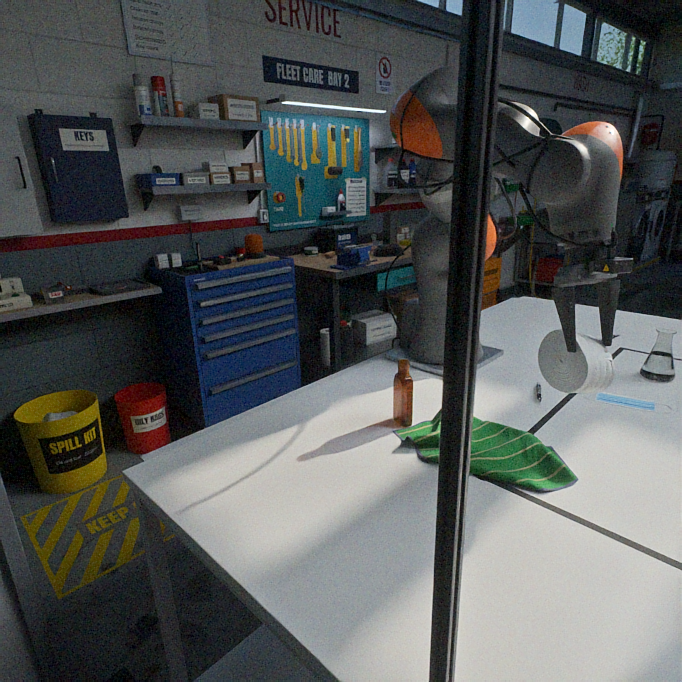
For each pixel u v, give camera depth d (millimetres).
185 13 2487
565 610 651
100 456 2398
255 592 691
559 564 726
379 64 3484
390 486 914
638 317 1892
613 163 774
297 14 2943
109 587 1769
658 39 7163
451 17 3907
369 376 1412
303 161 3181
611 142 778
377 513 843
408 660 590
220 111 2581
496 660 588
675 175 7416
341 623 640
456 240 341
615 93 6491
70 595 1741
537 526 803
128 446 2630
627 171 7489
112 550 1943
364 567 729
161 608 1086
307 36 3025
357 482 929
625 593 675
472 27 298
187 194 2719
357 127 3440
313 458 1011
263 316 2710
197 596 1718
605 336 878
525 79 4879
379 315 3614
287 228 3215
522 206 5106
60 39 2162
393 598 675
